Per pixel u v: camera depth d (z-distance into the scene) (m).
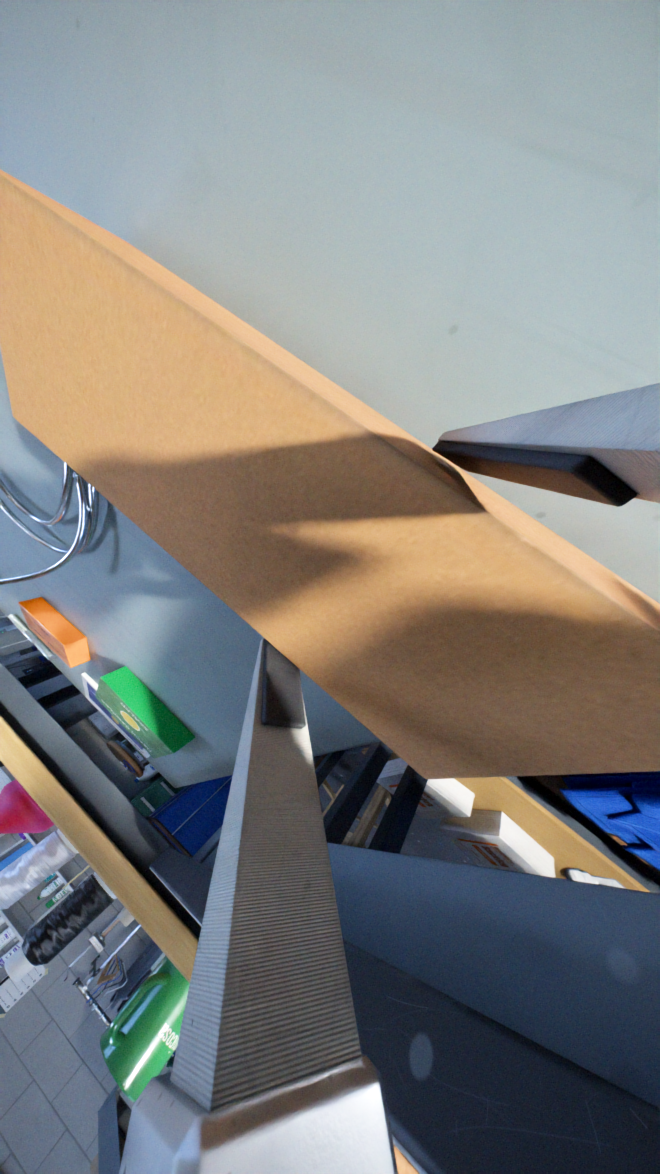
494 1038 0.073
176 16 0.055
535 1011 0.094
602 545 0.059
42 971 2.400
